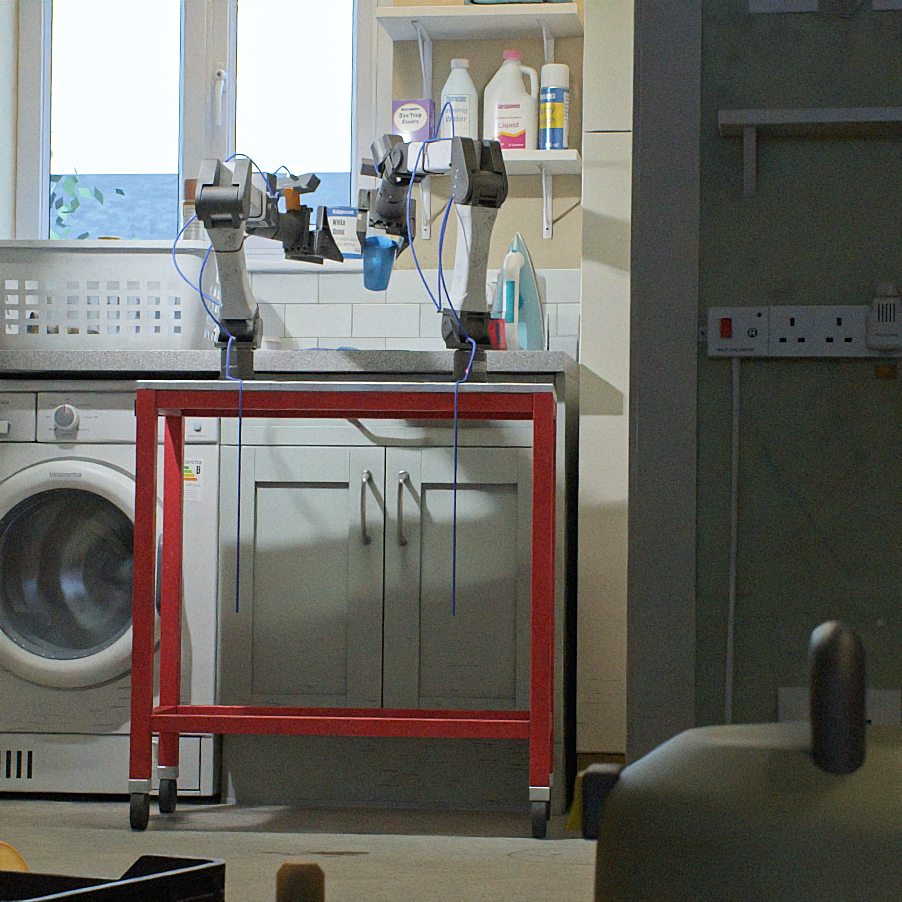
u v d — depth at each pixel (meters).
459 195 4.640
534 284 5.174
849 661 1.097
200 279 4.669
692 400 3.117
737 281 3.131
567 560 4.969
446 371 4.909
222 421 4.999
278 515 4.983
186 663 5.007
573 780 5.125
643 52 3.160
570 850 4.304
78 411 5.054
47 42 5.842
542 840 4.449
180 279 5.133
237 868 4.000
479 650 4.914
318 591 4.965
